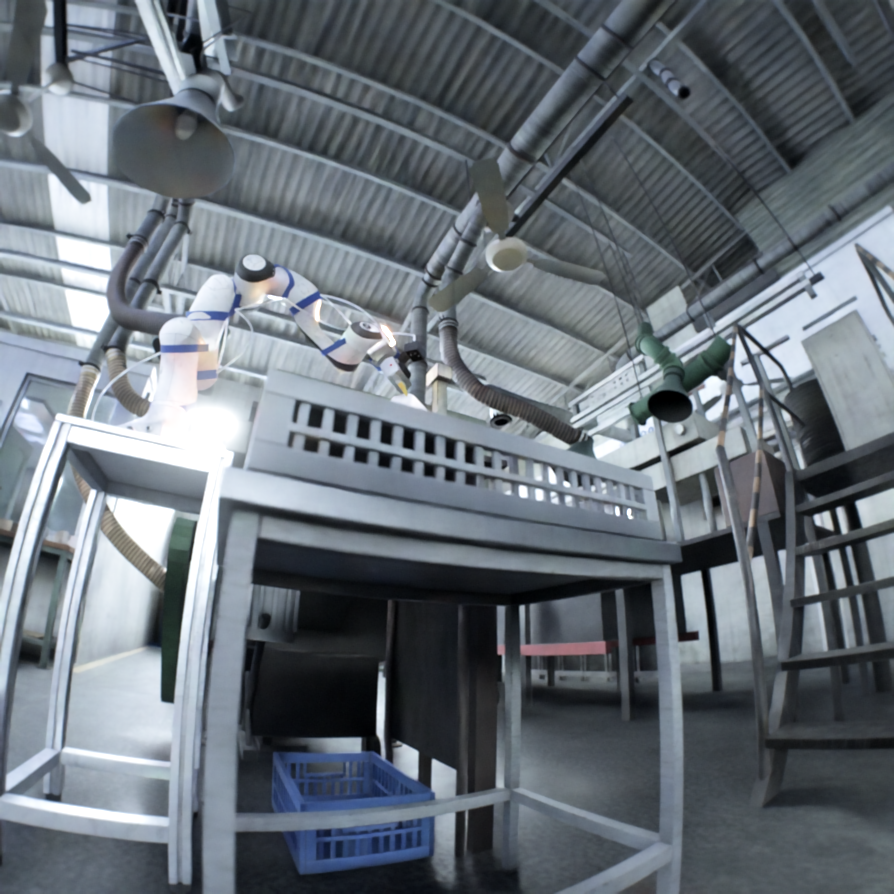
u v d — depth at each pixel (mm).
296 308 1255
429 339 8058
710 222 5567
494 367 8793
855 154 3279
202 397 8311
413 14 3345
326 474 402
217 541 495
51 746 665
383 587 774
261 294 1221
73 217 4954
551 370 8919
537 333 7988
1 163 3008
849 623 3108
